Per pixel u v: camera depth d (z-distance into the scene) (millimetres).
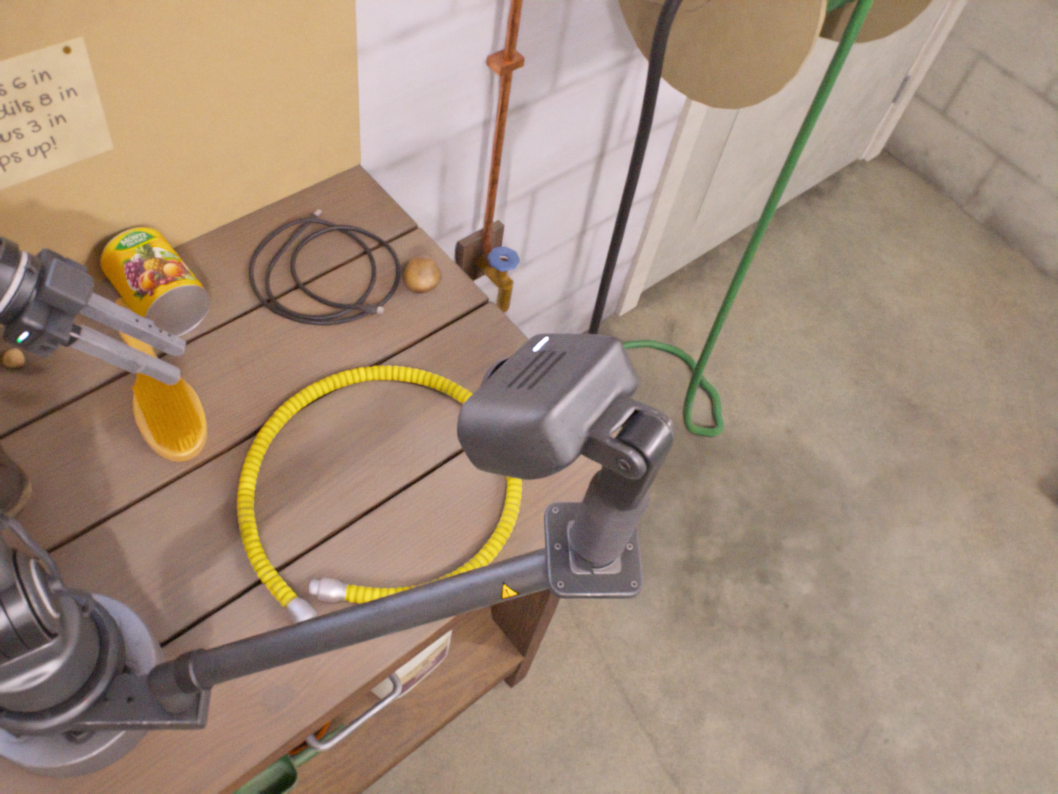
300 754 1333
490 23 1169
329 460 930
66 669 643
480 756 1604
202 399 949
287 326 1015
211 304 1017
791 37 1009
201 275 1038
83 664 666
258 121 1000
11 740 702
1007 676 1821
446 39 1136
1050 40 2184
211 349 985
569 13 1262
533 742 1630
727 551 1894
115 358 782
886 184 2617
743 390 2132
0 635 577
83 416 919
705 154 1912
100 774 741
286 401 961
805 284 2350
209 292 1026
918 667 1807
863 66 2145
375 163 1217
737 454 2031
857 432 2110
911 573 1923
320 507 900
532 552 577
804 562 1904
